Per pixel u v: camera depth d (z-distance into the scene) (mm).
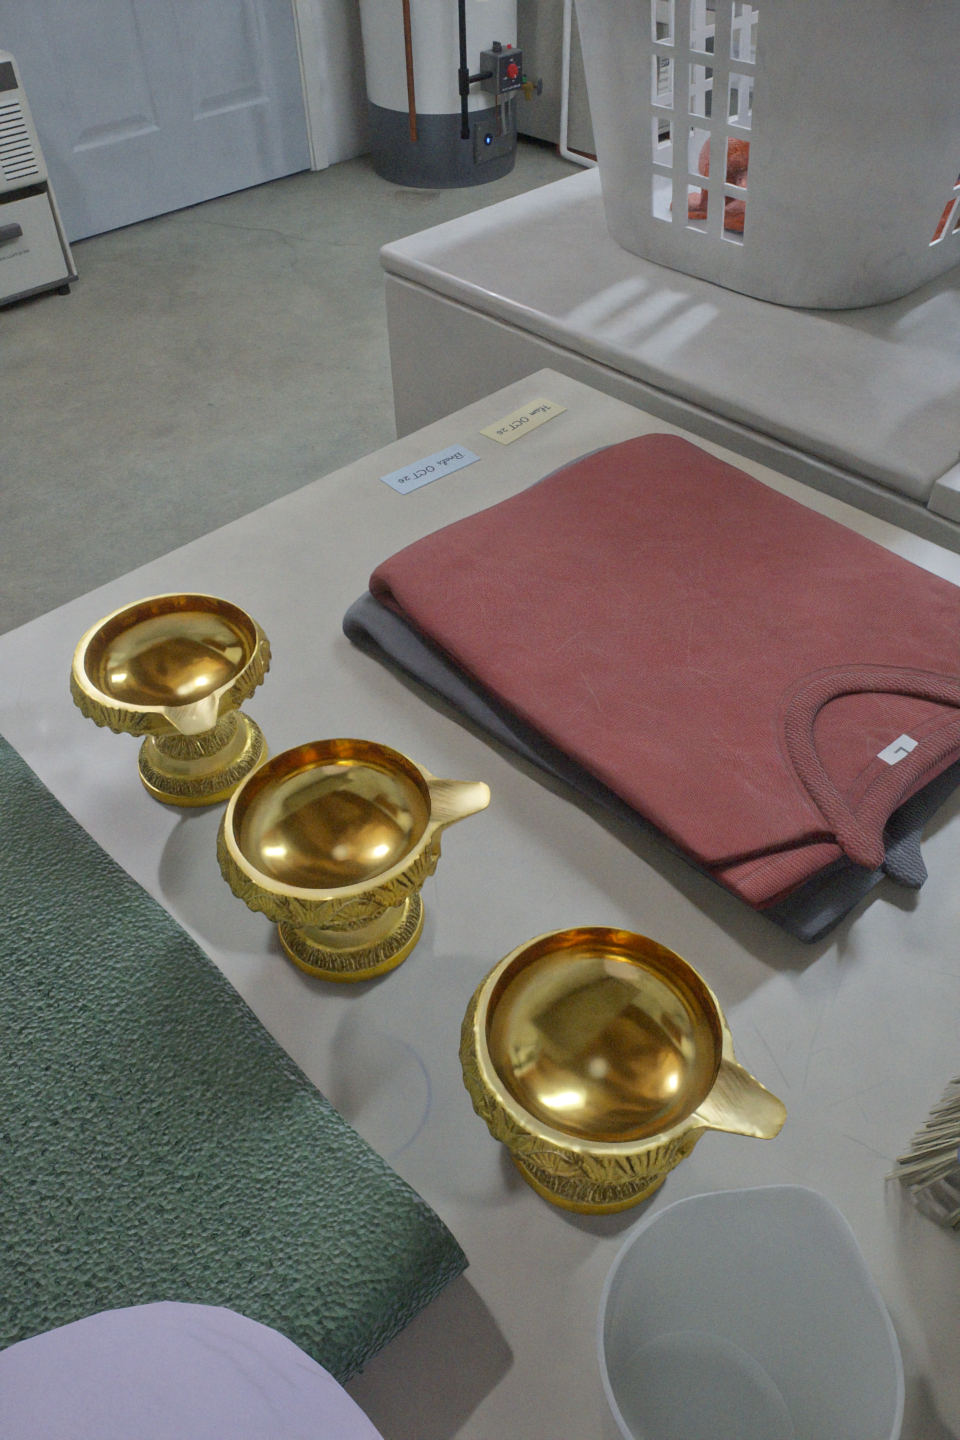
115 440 2464
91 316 2936
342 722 522
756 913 439
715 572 558
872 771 463
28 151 2751
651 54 756
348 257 3201
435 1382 321
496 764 501
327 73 3607
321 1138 351
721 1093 313
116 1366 105
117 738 516
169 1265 326
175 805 485
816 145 711
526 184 3624
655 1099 333
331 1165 343
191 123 3366
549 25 3574
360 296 3003
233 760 487
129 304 2988
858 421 690
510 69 3346
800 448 699
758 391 720
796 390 720
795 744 472
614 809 465
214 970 418
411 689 538
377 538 631
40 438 2475
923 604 532
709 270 835
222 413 2545
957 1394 317
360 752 420
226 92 3398
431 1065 394
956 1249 346
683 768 459
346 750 421
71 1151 352
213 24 3263
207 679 477
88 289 3064
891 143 699
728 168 904
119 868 432
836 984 415
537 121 3810
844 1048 396
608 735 472
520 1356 326
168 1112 360
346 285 3058
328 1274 315
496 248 901
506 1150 371
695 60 733
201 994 391
